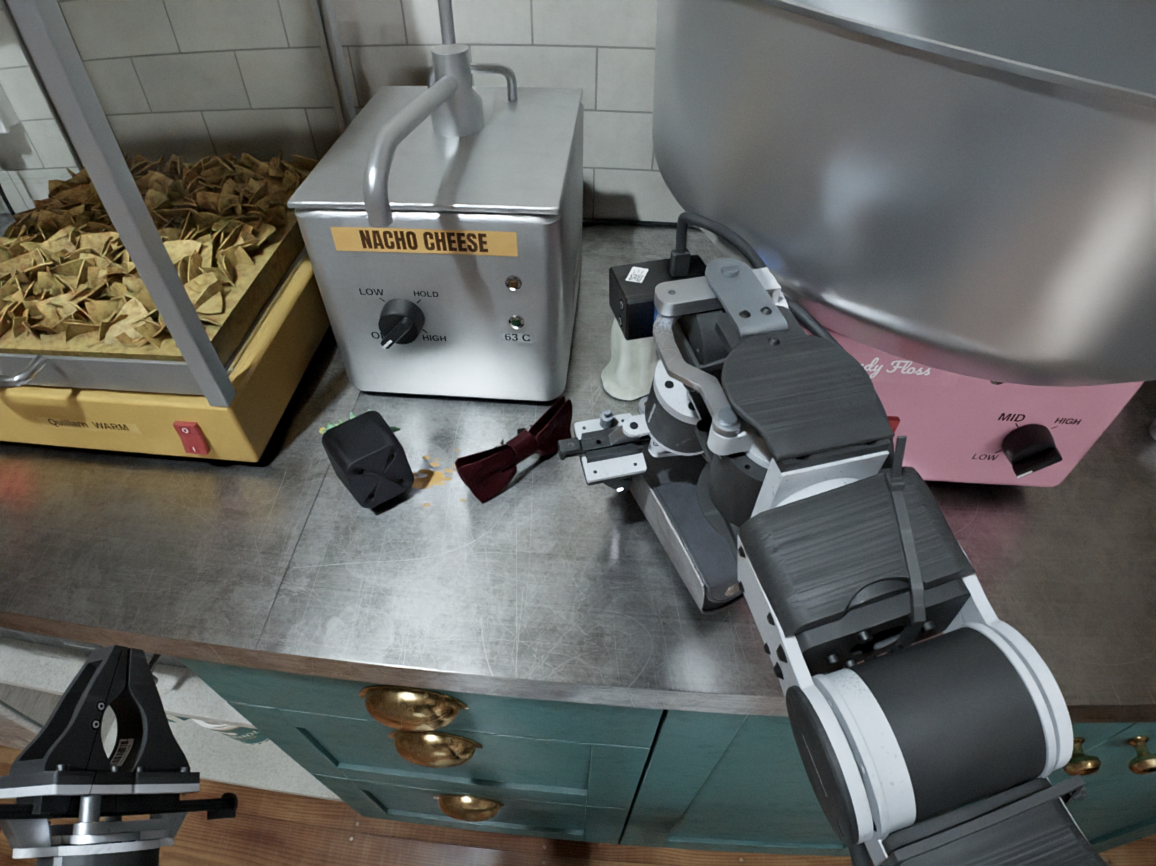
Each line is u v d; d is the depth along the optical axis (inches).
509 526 21.55
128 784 11.37
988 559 20.49
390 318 21.38
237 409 21.13
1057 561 20.37
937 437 19.93
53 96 13.19
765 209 14.17
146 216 16.03
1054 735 7.57
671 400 15.48
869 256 12.92
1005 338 12.58
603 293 30.35
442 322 22.34
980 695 7.87
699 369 12.01
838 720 8.44
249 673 23.05
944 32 24.09
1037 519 21.54
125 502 22.11
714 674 18.10
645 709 21.81
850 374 10.92
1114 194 9.91
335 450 20.81
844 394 10.62
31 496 22.23
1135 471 22.94
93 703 11.68
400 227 19.69
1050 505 21.93
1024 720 7.65
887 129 11.18
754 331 11.76
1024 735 7.62
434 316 22.17
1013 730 7.64
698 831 38.42
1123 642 18.31
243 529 21.41
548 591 19.92
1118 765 25.42
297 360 25.18
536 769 30.04
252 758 45.07
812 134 12.27
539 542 21.13
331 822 46.29
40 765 10.32
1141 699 17.07
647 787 29.78
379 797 38.92
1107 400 18.12
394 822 46.43
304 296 25.37
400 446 20.87
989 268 11.72
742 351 11.34
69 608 19.23
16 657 34.91
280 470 23.15
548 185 19.88
